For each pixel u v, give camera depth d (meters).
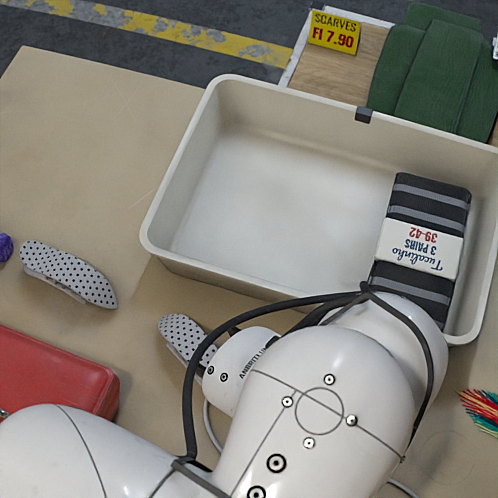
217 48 2.101
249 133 1.003
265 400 0.352
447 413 0.844
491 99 1.333
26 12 2.177
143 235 0.862
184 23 2.144
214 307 0.901
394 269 0.881
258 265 0.920
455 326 0.877
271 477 0.335
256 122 0.998
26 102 1.035
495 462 0.818
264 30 2.131
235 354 0.642
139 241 0.939
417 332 0.463
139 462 0.360
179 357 0.851
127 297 0.907
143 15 2.160
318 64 1.425
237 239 0.935
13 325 0.891
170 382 0.862
